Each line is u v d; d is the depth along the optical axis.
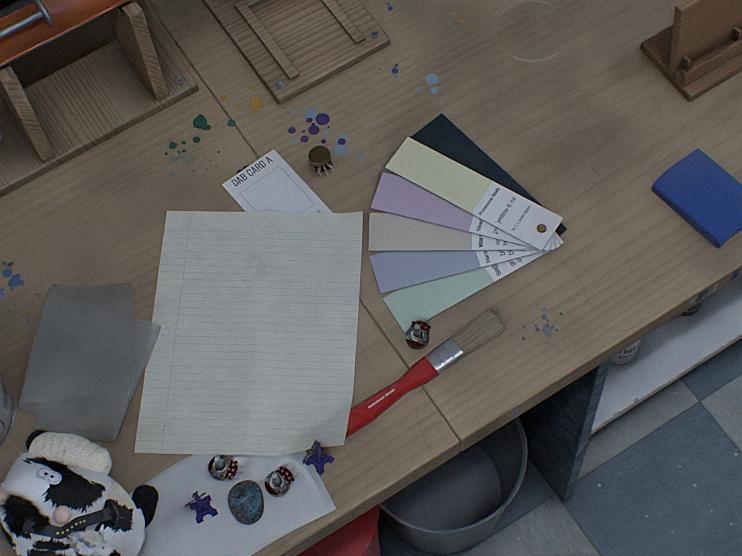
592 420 1.900
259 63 1.539
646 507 2.213
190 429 1.353
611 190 1.453
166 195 1.480
